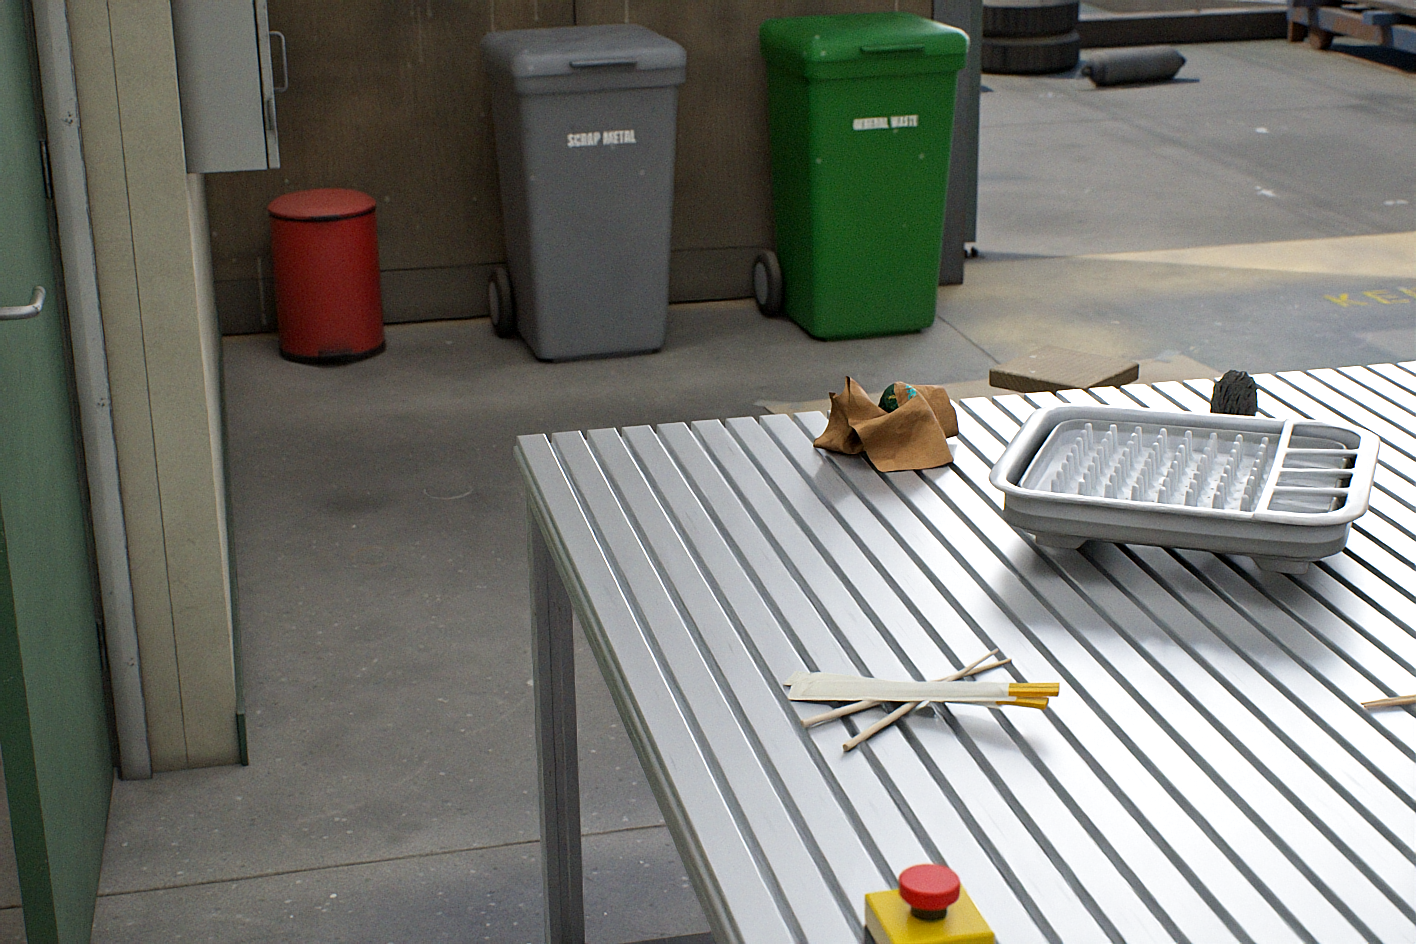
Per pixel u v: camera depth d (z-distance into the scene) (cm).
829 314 610.7
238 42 346.6
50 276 330.0
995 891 152.8
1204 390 265.0
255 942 316.2
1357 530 220.5
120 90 330.4
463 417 554.2
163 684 363.0
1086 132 920.0
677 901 325.5
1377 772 169.7
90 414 343.7
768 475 237.8
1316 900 151.0
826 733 176.9
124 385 345.2
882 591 205.5
